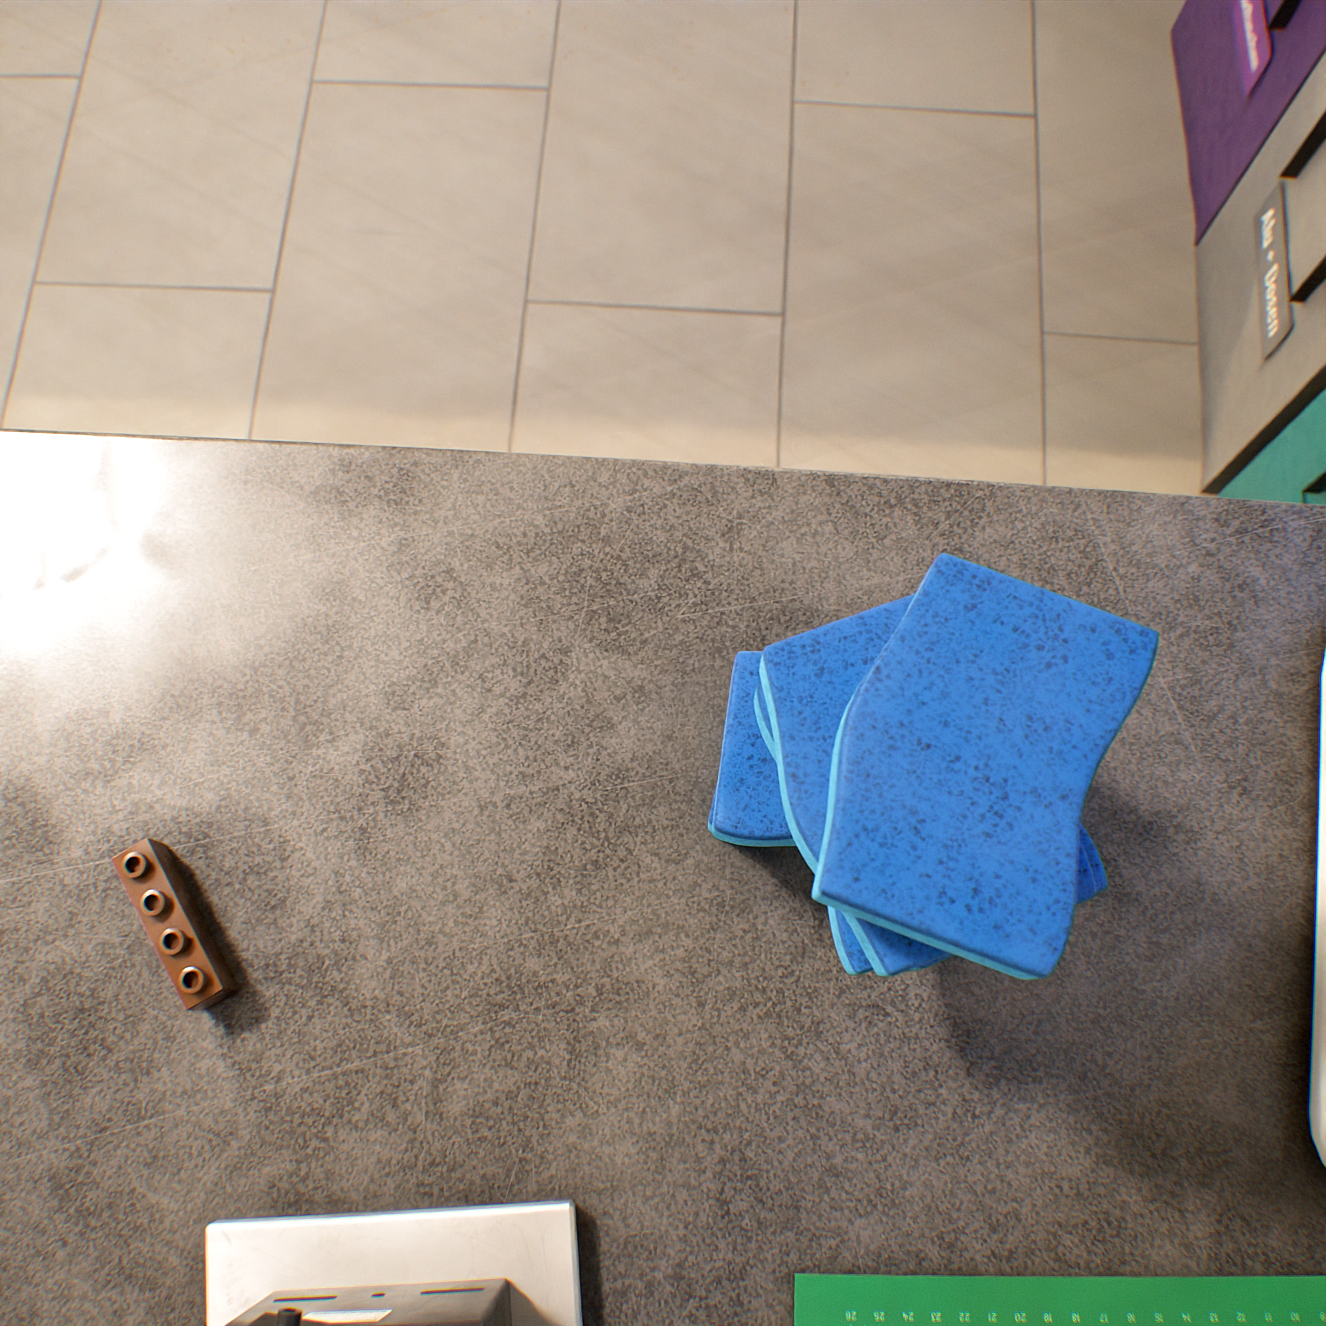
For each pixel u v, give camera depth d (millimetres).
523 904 502
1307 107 1263
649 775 514
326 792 514
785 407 1529
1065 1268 466
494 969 496
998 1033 487
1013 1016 489
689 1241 471
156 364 1556
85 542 541
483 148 1624
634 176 1609
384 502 543
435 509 542
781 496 541
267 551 539
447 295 1572
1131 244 1577
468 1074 487
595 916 501
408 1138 481
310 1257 460
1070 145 1613
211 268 1587
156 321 1571
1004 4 1668
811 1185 475
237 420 1536
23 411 1544
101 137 1639
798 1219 472
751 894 502
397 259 1586
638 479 544
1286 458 1269
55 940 501
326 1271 458
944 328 1552
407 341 1558
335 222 1601
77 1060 490
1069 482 1501
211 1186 478
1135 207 1590
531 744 518
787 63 1648
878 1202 473
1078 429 1517
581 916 501
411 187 1611
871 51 1652
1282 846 503
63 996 496
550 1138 481
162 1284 469
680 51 1655
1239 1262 465
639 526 539
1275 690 518
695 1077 485
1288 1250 466
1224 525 536
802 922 499
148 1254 472
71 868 508
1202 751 513
